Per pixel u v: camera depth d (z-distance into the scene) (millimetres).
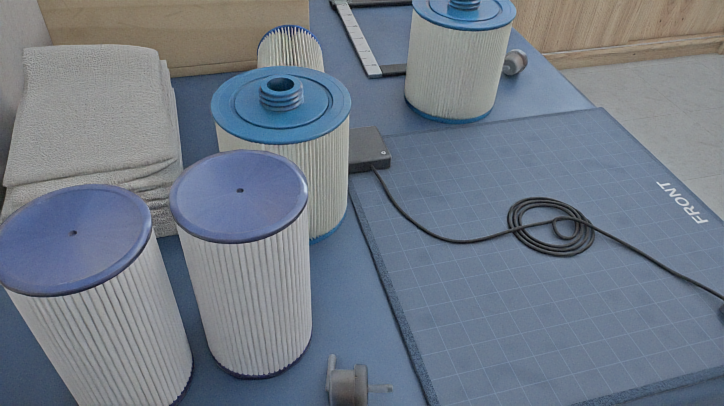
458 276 622
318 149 568
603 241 672
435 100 836
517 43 1070
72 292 356
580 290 614
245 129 553
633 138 838
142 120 675
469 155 790
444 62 791
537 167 775
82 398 456
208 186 434
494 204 714
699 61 2119
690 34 2105
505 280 621
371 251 647
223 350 503
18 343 544
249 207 418
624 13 1923
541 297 605
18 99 861
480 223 687
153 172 610
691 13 2038
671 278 632
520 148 807
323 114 583
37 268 367
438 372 532
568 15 1866
